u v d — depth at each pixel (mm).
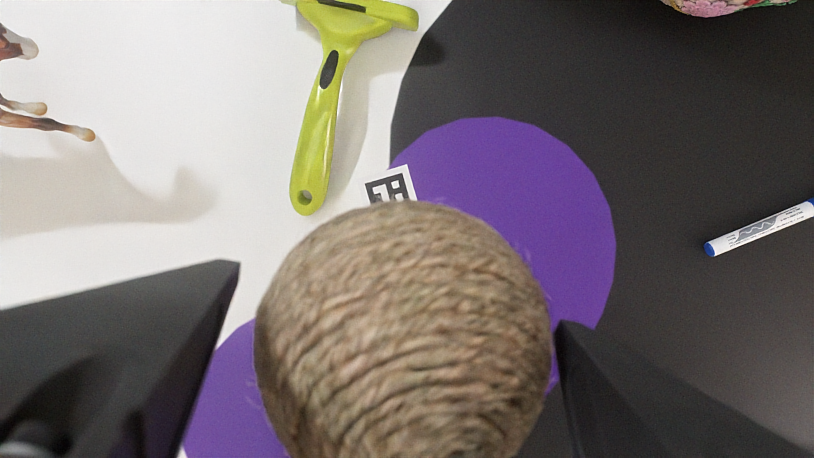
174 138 453
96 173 453
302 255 104
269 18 458
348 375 90
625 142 445
